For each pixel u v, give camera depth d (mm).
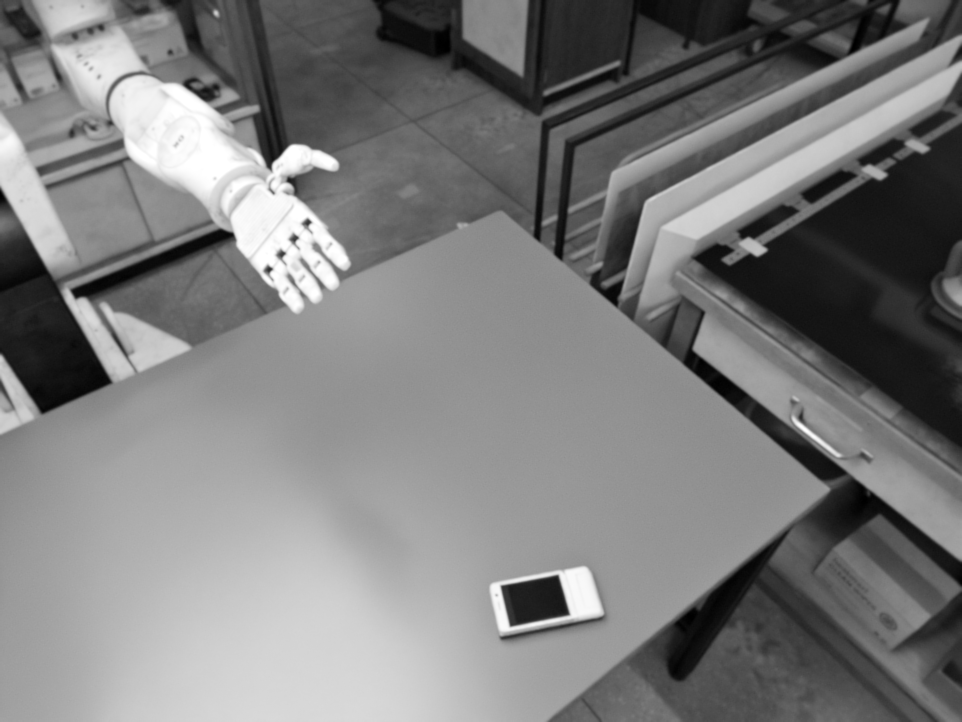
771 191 1274
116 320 1479
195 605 841
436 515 922
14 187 932
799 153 1291
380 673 796
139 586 854
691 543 903
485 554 889
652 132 2796
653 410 1035
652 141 2756
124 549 884
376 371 1072
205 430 998
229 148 766
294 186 2322
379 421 1014
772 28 1451
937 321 1027
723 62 3161
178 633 820
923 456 929
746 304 1085
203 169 751
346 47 3182
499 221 1301
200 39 2343
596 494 946
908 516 1029
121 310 2134
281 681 789
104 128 1955
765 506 939
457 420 1017
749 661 1519
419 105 2888
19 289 1028
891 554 1287
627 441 1000
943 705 1221
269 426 1005
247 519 913
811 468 1465
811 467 1465
